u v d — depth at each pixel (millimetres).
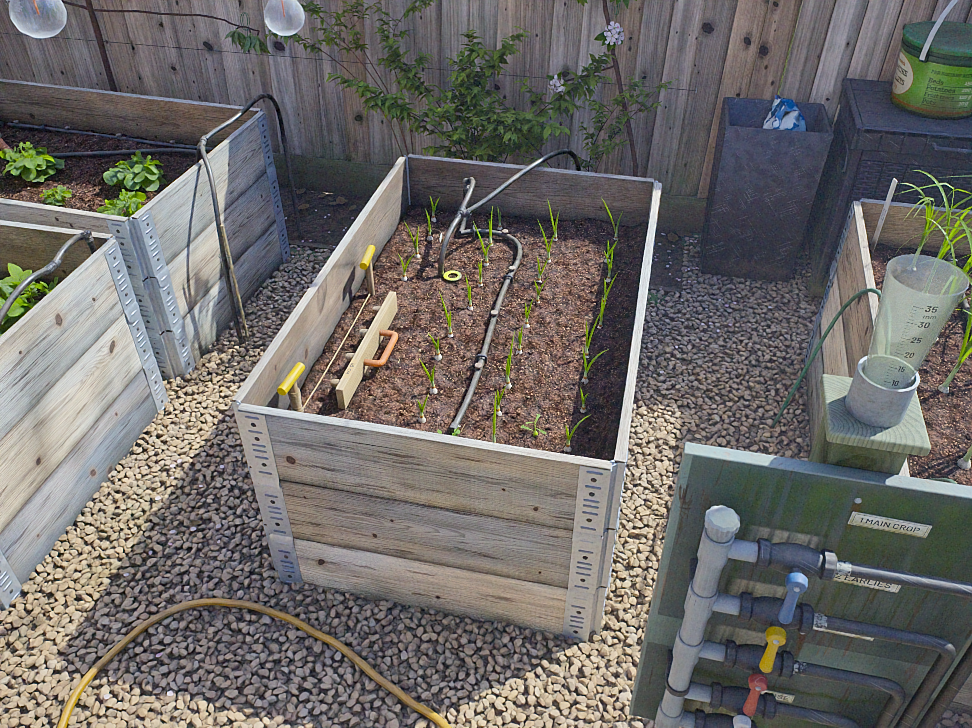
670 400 2538
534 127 2835
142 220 2299
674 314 2881
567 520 1668
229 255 2554
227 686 1813
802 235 2905
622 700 1791
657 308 2942
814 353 2248
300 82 3300
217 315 2764
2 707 1792
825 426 884
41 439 2017
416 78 2965
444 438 1613
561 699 1797
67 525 2156
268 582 2024
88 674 1821
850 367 2051
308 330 1996
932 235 2359
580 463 1561
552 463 1576
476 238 2511
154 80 3450
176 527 2178
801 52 2818
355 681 1836
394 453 1658
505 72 3091
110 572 2045
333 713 1777
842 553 958
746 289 3009
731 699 1092
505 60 2813
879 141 2499
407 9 2888
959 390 1913
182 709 1787
